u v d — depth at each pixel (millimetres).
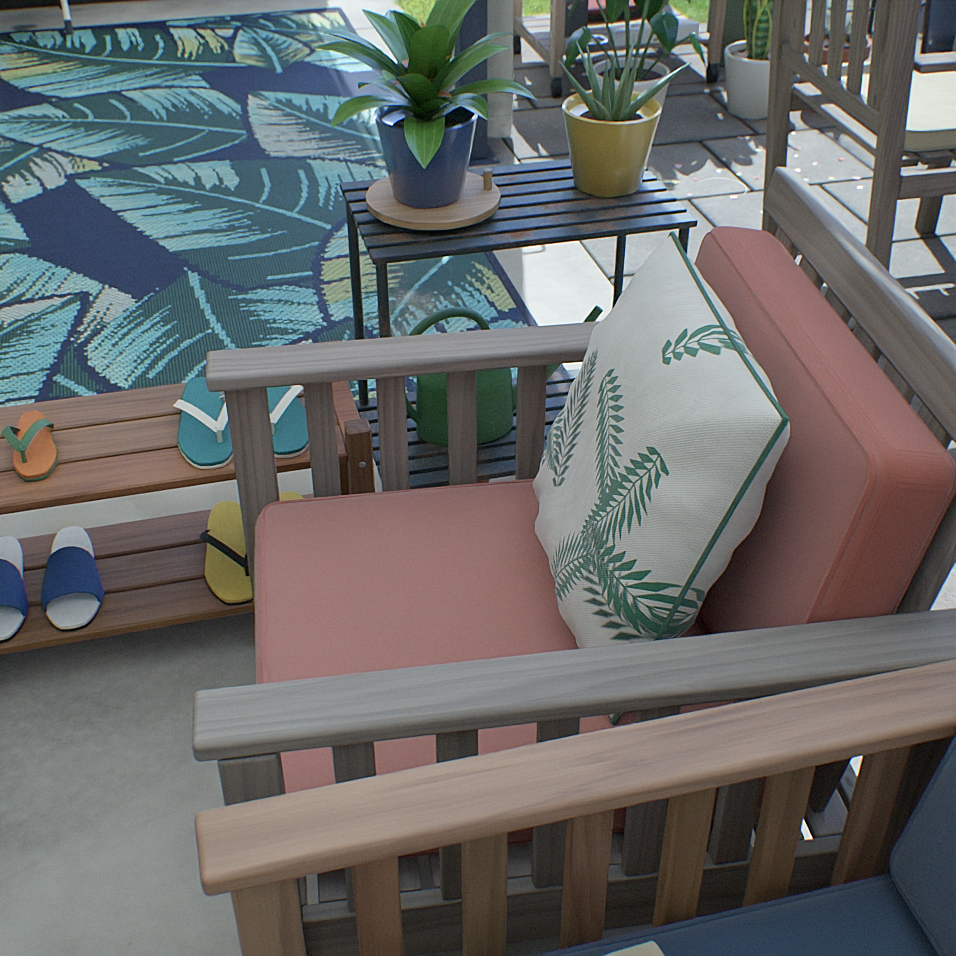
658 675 1214
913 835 1175
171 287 3110
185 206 3501
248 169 3713
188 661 2059
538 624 1576
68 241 3322
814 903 1224
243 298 3062
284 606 1602
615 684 1204
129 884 1712
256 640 1591
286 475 2477
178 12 5027
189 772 1870
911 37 2436
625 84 1919
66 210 3481
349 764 1214
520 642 1549
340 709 1179
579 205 2003
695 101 4187
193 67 4464
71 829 1786
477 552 1688
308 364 1686
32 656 2069
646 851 1364
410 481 2119
